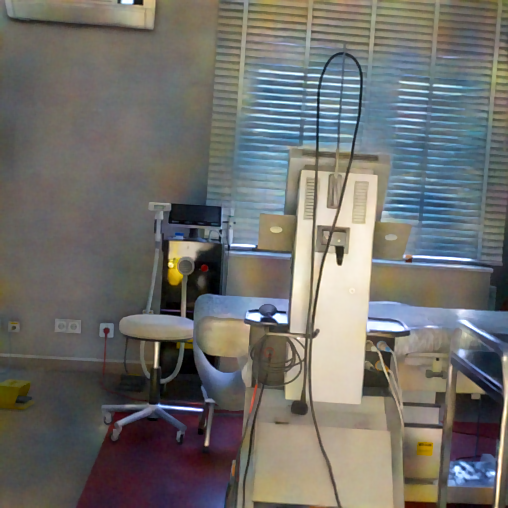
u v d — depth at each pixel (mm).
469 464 3412
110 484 3187
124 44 4933
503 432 1859
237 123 4924
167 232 5024
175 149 4995
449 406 2338
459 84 5017
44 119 4927
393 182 5021
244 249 4970
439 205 5053
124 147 4972
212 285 4533
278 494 1945
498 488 1867
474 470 3339
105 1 4713
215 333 2872
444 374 2857
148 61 4950
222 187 4965
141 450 3621
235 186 4950
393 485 1999
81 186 4968
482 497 3145
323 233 2065
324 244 2067
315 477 1972
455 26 4990
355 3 4937
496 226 5109
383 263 4917
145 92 4960
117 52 4933
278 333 2044
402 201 5041
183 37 4956
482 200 5064
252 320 2115
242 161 4954
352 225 2094
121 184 4985
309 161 2090
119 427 3700
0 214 4944
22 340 5002
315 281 2103
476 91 5031
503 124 5051
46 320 5005
